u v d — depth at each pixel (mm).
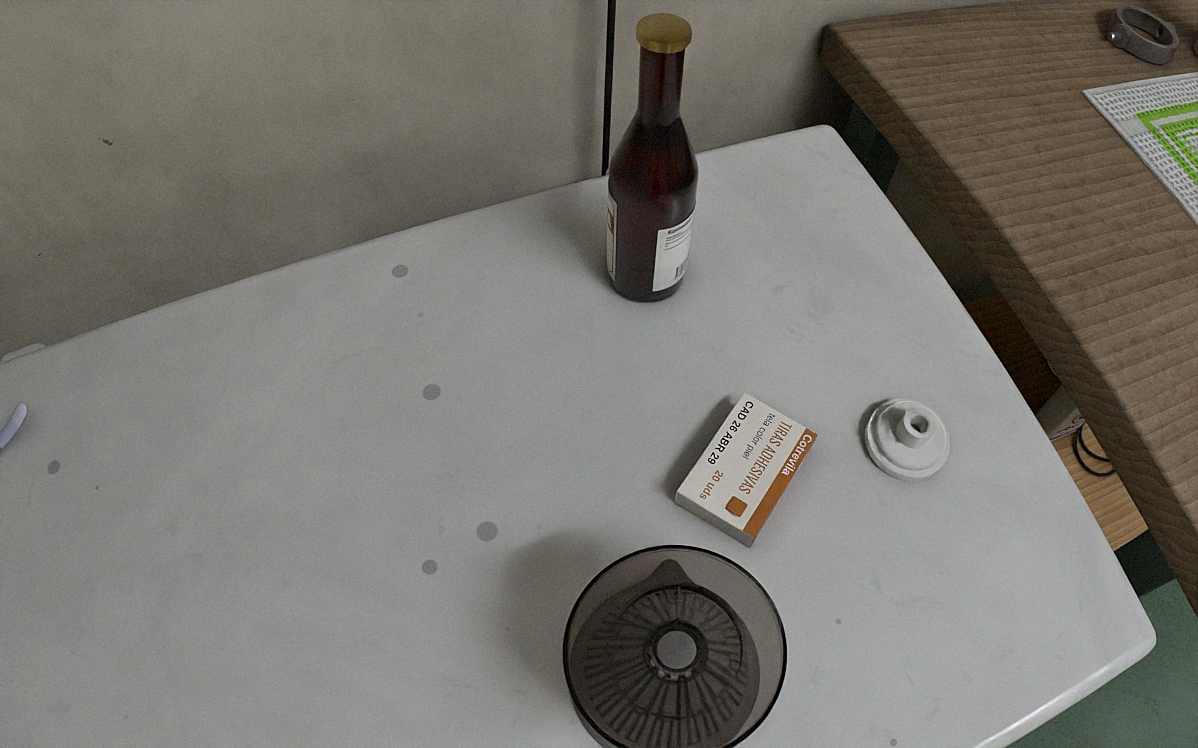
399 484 526
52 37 487
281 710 445
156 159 618
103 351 581
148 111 577
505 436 545
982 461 532
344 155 699
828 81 836
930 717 441
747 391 563
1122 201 632
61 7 472
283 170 686
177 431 545
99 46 511
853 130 837
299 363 575
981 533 504
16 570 483
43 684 441
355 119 671
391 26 606
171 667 455
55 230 628
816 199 661
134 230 669
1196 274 589
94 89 538
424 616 479
